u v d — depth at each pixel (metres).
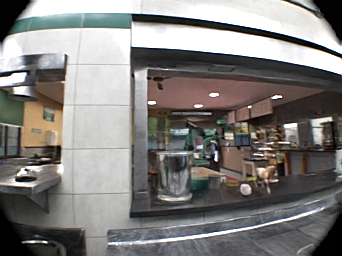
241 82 4.601
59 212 0.668
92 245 0.676
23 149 4.069
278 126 7.225
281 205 0.843
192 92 5.474
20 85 0.621
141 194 0.849
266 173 0.878
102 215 0.698
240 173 6.569
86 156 0.713
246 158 3.637
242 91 5.439
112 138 0.738
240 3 0.939
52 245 0.566
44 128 5.199
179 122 8.069
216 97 6.143
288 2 1.023
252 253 0.572
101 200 0.704
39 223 0.646
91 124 0.729
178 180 0.783
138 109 0.890
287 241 0.602
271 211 0.813
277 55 0.946
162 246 0.658
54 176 0.668
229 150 7.453
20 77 0.636
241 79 1.069
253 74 1.058
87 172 0.706
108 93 0.755
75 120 0.719
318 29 1.052
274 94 5.767
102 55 0.767
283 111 7.125
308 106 5.835
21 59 0.676
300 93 5.573
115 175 0.725
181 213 0.714
